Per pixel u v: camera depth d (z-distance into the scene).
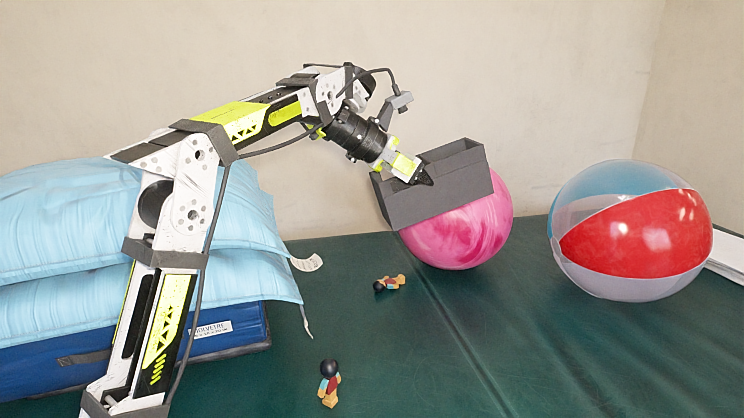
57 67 1.213
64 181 0.653
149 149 0.415
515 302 0.950
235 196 0.694
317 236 1.569
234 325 0.749
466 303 0.949
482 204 0.933
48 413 0.679
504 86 1.519
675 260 0.800
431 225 0.948
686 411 0.661
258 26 1.284
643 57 1.596
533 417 0.654
